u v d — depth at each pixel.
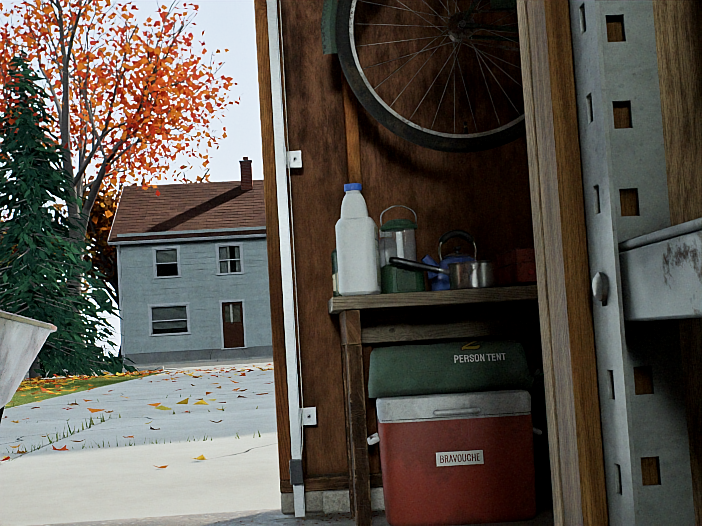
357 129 3.179
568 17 0.472
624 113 0.470
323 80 3.275
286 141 3.167
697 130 0.511
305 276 3.226
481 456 2.741
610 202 0.425
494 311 3.089
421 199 3.262
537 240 0.513
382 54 3.291
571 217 0.465
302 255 3.230
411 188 3.263
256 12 3.190
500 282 3.016
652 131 0.463
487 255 3.259
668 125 0.511
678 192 0.508
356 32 3.292
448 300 2.733
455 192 3.269
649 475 0.458
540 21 0.483
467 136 2.876
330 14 2.891
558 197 0.469
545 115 0.484
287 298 3.043
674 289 0.369
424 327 3.075
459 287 2.765
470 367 2.817
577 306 0.462
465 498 2.738
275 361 3.113
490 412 2.751
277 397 3.106
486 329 3.084
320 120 3.265
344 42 2.869
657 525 0.450
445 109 3.288
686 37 0.514
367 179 3.258
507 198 3.276
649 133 0.463
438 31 3.305
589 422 0.459
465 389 2.836
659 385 0.454
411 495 2.739
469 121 3.289
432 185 3.267
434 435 2.746
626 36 0.466
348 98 3.185
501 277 2.998
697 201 0.508
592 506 0.456
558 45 0.471
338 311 2.844
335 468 3.187
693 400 0.501
